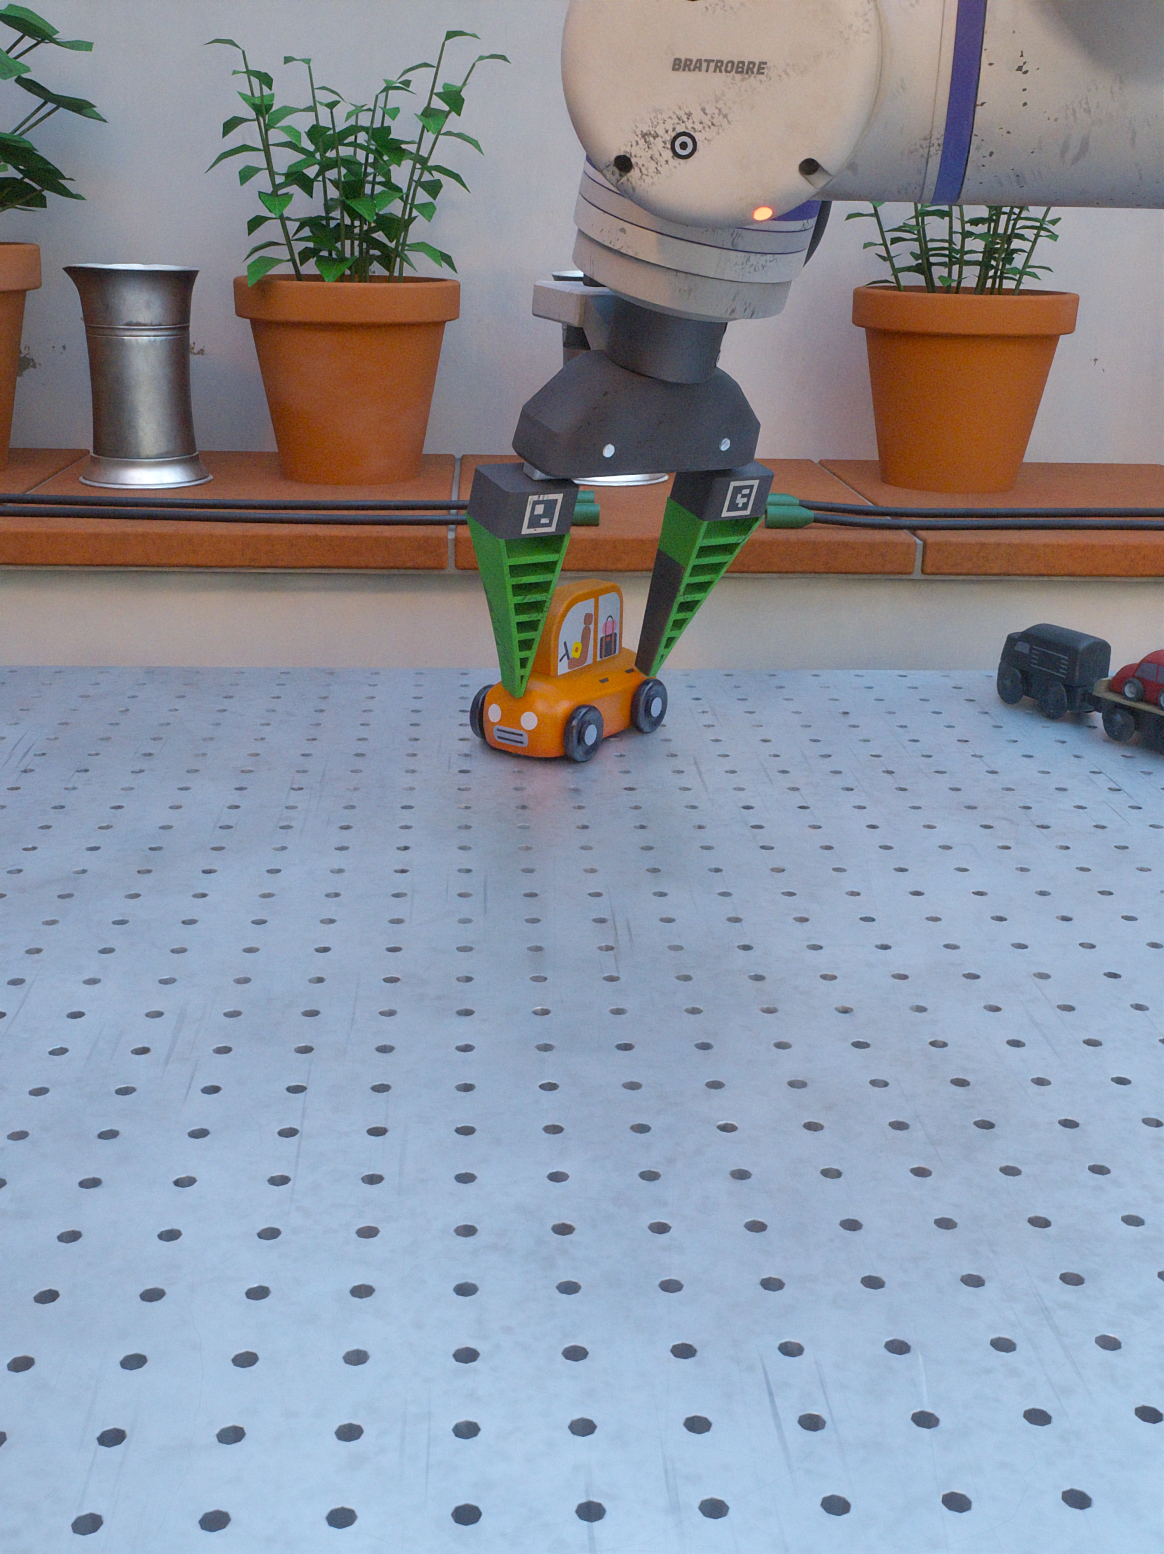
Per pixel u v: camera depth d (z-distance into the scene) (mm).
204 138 1225
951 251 1159
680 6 501
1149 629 1048
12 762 789
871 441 1319
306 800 747
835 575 1010
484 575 759
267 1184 454
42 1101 493
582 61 513
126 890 646
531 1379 381
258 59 1210
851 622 1038
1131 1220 450
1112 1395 380
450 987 571
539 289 772
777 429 1312
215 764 793
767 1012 564
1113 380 1314
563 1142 478
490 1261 423
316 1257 423
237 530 983
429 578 1018
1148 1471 357
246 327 1267
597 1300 409
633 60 510
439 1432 364
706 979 581
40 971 576
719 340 725
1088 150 524
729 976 584
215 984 570
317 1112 491
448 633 1028
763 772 798
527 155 1239
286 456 1159
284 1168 462
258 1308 403
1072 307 1132
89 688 911
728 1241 433
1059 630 890
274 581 1014
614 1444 361
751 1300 410
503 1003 560
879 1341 396
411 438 1158
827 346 1295
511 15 1210
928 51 511
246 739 830
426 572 998
